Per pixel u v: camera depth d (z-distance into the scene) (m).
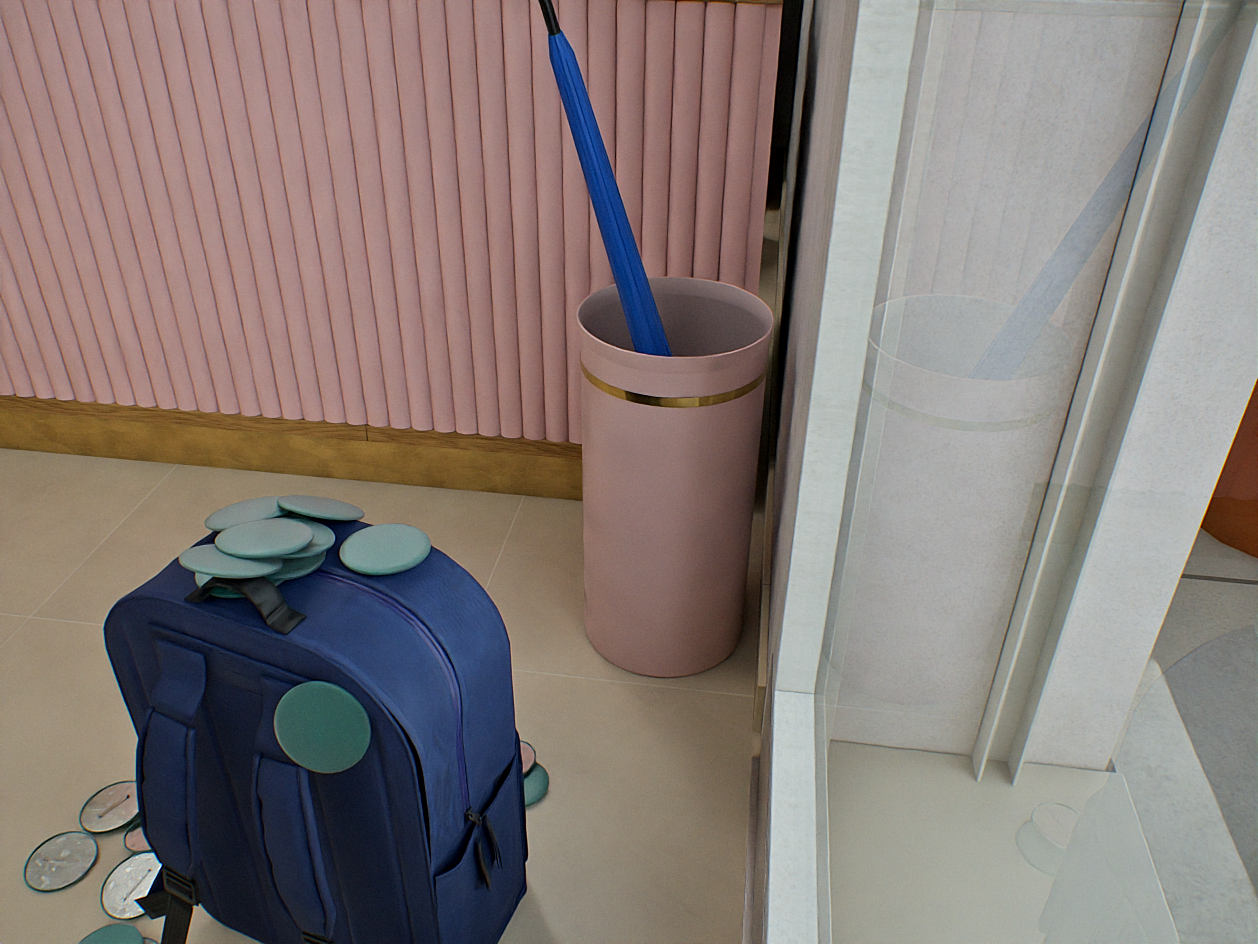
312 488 1.667
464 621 0.798
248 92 1.356
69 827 1.105
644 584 1.228
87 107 1.398
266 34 1.311
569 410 1.554
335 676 0.712
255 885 0.929
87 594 1.434
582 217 1.385
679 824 1.119
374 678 0.717
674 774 1.177
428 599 0.780
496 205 1.391
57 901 1.030
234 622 0.732
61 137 1.431
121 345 1.603
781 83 3.062
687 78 1.268
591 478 1.208
